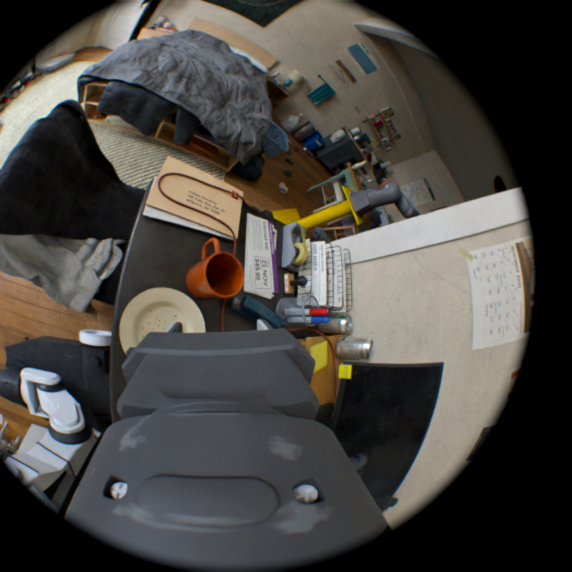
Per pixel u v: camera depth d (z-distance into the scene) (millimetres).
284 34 850
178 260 373
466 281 242
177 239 379
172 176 369
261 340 102
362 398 346
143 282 324
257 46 1119
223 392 62
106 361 630
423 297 376
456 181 1317
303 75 1526
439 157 1589
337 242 696
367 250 576
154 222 353
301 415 56
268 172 1857
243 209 504
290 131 2478
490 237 149
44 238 297
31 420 331
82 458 174
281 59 1317
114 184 509
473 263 219
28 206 182
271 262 519
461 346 217
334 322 558
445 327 286
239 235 479
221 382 69
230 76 833
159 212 349
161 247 356
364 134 2143
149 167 1077
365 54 718
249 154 1200
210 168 1392
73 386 517
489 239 154
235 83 836
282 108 2257
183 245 385
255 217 513
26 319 516
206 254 382
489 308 146
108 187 480
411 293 416
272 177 1879
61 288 386
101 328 796
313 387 432
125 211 546
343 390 403
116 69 451
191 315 355
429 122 1153
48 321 609
